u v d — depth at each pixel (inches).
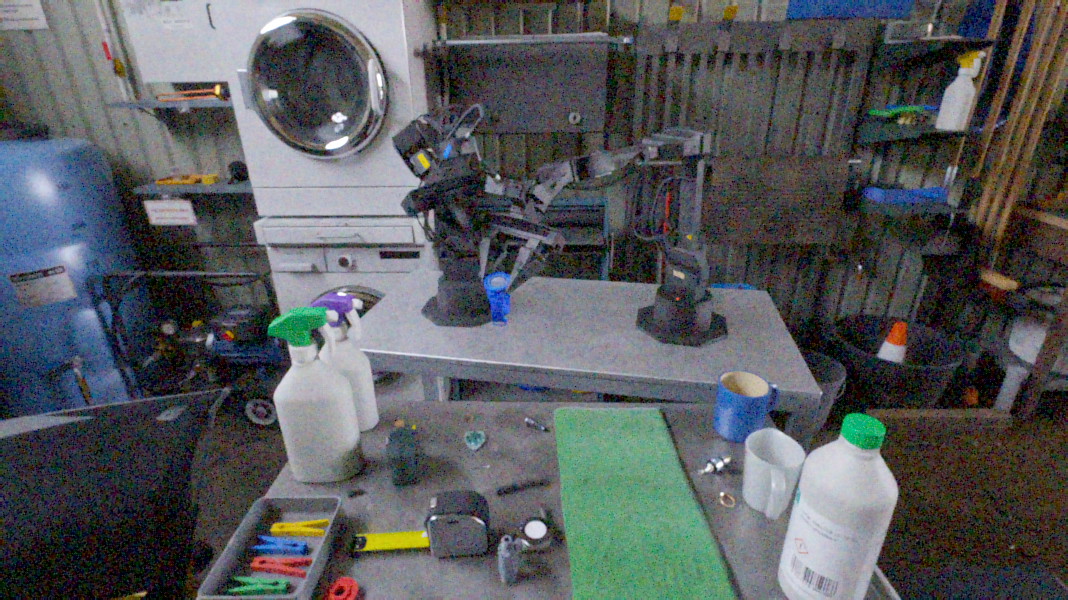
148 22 78.30
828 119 85.54
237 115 68.17
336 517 27.13
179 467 29.75
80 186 78.99
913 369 80.87
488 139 88.59
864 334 98.02
